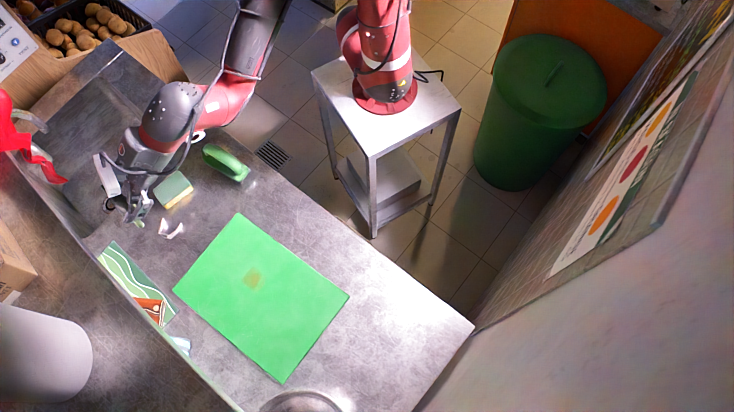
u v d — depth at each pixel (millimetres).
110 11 1798
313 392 972
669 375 215
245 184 1257
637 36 1572
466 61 2499
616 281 407
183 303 1138
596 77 1645
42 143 1394
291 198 1238
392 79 994
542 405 362
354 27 1071
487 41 2551
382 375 1066
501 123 1760
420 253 2103
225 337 1093
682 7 1390
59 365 479
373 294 1139
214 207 1234
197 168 1279
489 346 840
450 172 2249
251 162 1281
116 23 1684
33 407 522
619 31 1612
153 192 1220
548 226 1293
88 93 1439
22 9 1672
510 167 1969
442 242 2120
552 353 442
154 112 768
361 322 1114
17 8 1779
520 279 1067
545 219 1548
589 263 531
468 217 2162
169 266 1174
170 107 759
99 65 1436
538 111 1591
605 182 811
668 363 224
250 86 887
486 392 589
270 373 1059
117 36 1697
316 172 2264
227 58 854
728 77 442
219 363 1082
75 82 1414
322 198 2213
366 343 1095
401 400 1044
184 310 1131
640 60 1642
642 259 377
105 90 1487
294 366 1064
